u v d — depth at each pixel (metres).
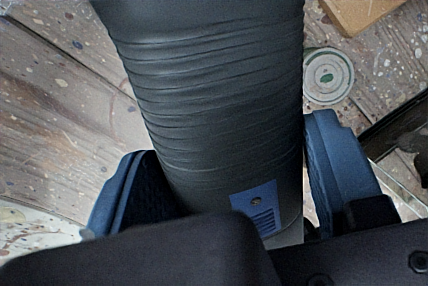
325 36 0.296
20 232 0.268
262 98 0.065
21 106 0.216
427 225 0.052
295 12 0.057
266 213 0.095
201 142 0.066
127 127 0.263
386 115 0.383
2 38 0.195
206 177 0.075
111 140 0.262
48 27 0.198
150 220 0.080
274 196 0.092
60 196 0.265
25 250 0.280
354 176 0.069
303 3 0.059
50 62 0.208
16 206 0.254
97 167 0.269
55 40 0.203
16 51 0.200
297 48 0.066
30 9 0.192
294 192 0.101
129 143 0.273
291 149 0.086
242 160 0.075
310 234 0.186
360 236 0.051
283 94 0.070
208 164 0.071
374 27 0.308
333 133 0.079
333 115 0.086
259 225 0.098
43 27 0.198
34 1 0.191
